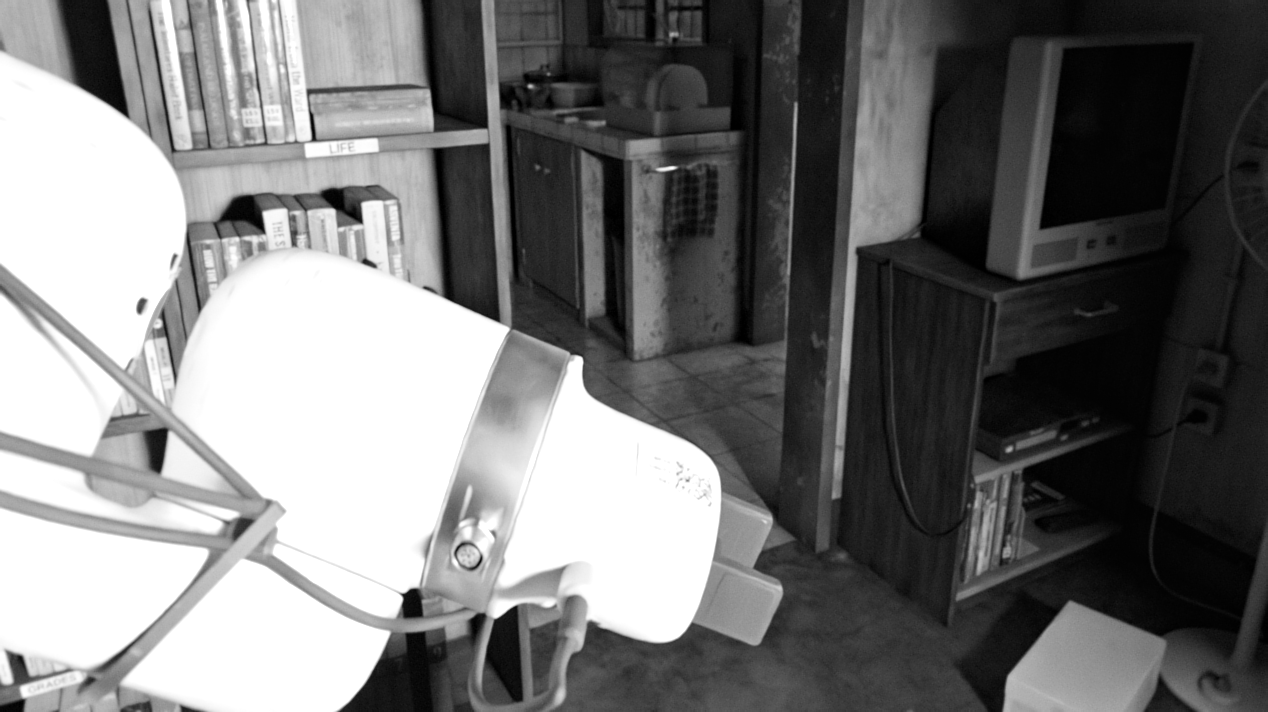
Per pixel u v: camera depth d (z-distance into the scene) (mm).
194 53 1181
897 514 2197
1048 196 1823
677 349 3779
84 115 228
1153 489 2308
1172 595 2206
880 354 2162
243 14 1197
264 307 245
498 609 261
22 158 212
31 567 204
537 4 4944
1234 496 2125
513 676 1740
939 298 1965
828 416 2271
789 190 3704
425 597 1574
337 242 1321
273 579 229
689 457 279
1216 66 2011
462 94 1455
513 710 220
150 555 217
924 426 2067
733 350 3802
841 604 2191
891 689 1916
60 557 207
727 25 3652
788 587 2258
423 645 1621
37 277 211
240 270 255
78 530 210
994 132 1876
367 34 1513
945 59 2144
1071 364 2413
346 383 242
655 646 2054
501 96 4991
